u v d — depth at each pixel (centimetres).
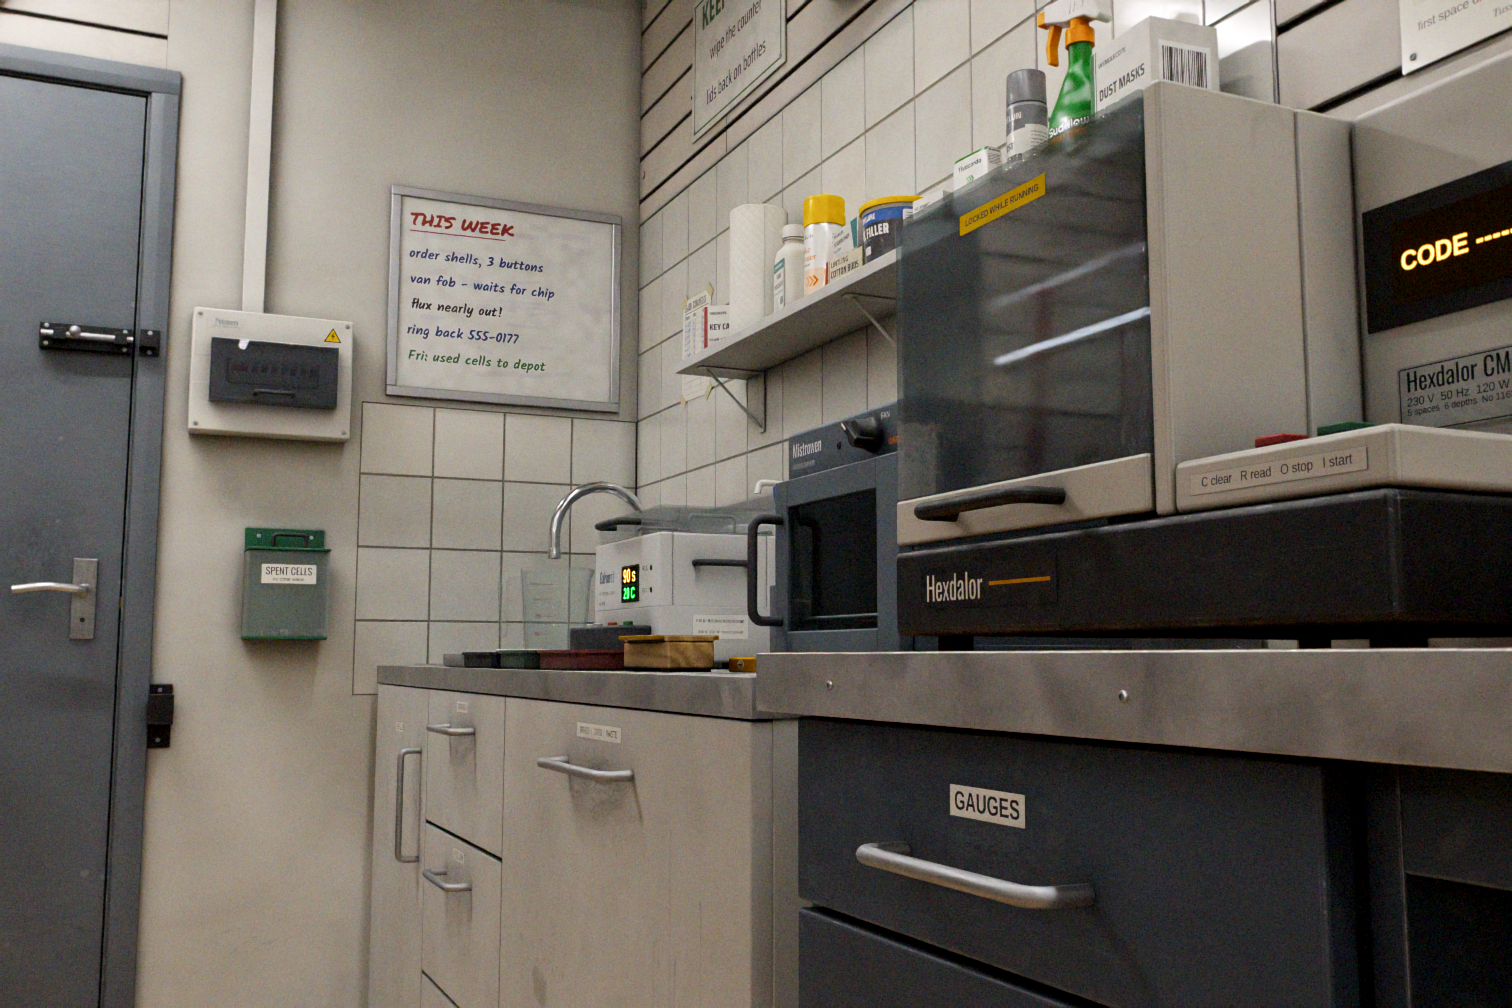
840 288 194.3
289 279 283.0
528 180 306.4
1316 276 83.8
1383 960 56.8
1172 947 64.9
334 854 275.3
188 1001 261.8
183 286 274.4
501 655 197.8
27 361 261.8
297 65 288.1
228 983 265.0
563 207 309.2
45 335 260.9
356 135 291.7
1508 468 67.1
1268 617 70.1
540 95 309.6
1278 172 83.3
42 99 267.5
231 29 283.3
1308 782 58.0
